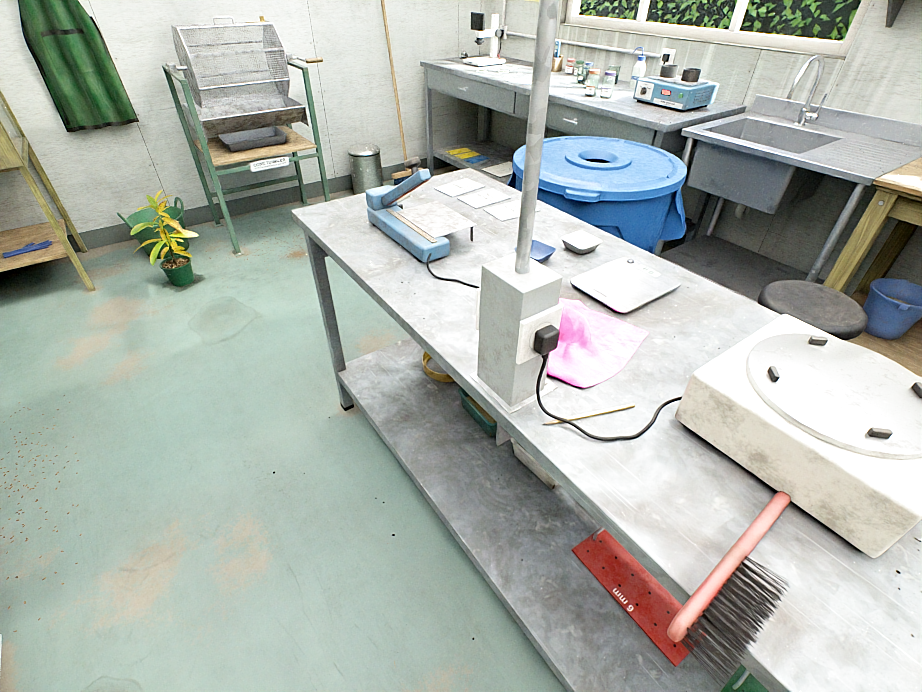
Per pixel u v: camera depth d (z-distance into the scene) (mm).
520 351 737
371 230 1376
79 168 2889
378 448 1860
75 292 2729
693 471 728
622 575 1253
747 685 1063
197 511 1645
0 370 2209
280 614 1387
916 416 640
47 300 2664
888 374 705
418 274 1183
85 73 2602
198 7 2818
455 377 924
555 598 1213
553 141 2141
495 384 843
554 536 1344
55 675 1267
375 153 3586
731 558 579
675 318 1040
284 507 1658
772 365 720
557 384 877
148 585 1450
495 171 3606
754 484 710
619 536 665
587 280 1128
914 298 2009
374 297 1141
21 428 1935
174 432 1921
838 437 611
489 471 1514
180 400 2060
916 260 2168
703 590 549
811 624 560
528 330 719
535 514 1397
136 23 2700
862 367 717
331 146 3698
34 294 2712
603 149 2006
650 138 2309
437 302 1086
